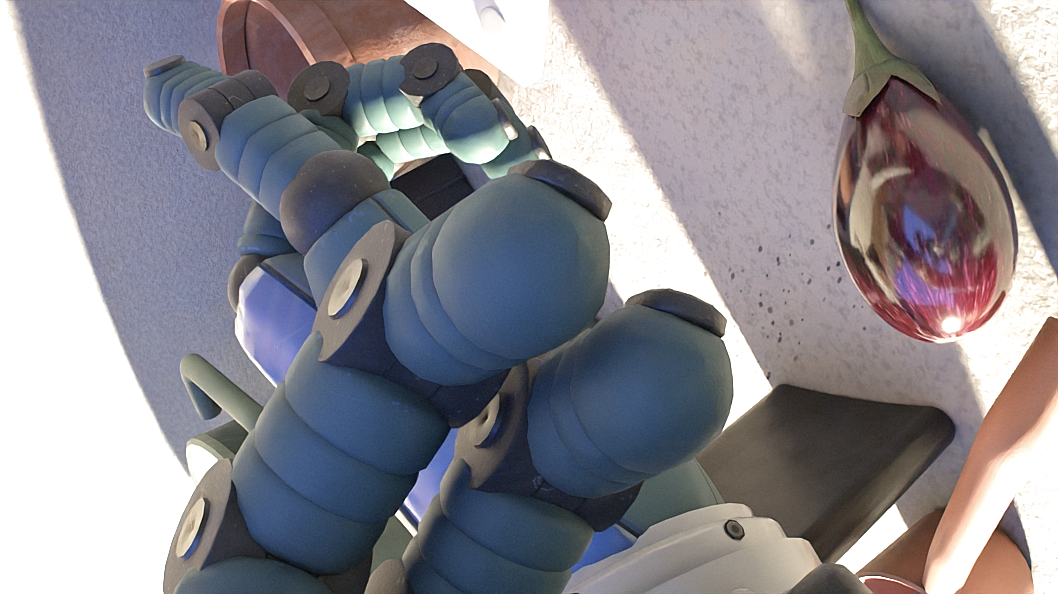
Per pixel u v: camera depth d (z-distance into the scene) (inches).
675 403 3.36
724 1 15.10
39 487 23.65
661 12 16.22
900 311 12.04
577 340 3.75
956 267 11.49
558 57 18.77
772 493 15.42
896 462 14.88
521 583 3.88
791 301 17.19
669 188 18.21
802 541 7.18
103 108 22.09
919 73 12.45
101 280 23.34
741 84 15.69
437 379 3.62
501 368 3.53
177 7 22.51
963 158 11.65
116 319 23.90
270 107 8.26
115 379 24.33
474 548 3.87
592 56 18.04
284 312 8.09
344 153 7.95
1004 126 12.43
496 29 11.66
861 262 12.21
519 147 9.17
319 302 7.76
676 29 16.16
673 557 6.69
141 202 23.46
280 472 3.69
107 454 24.74
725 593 6.44
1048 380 12.19
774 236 16.77
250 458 3.78
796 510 14.72
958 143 11.76
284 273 8.24
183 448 26.23
